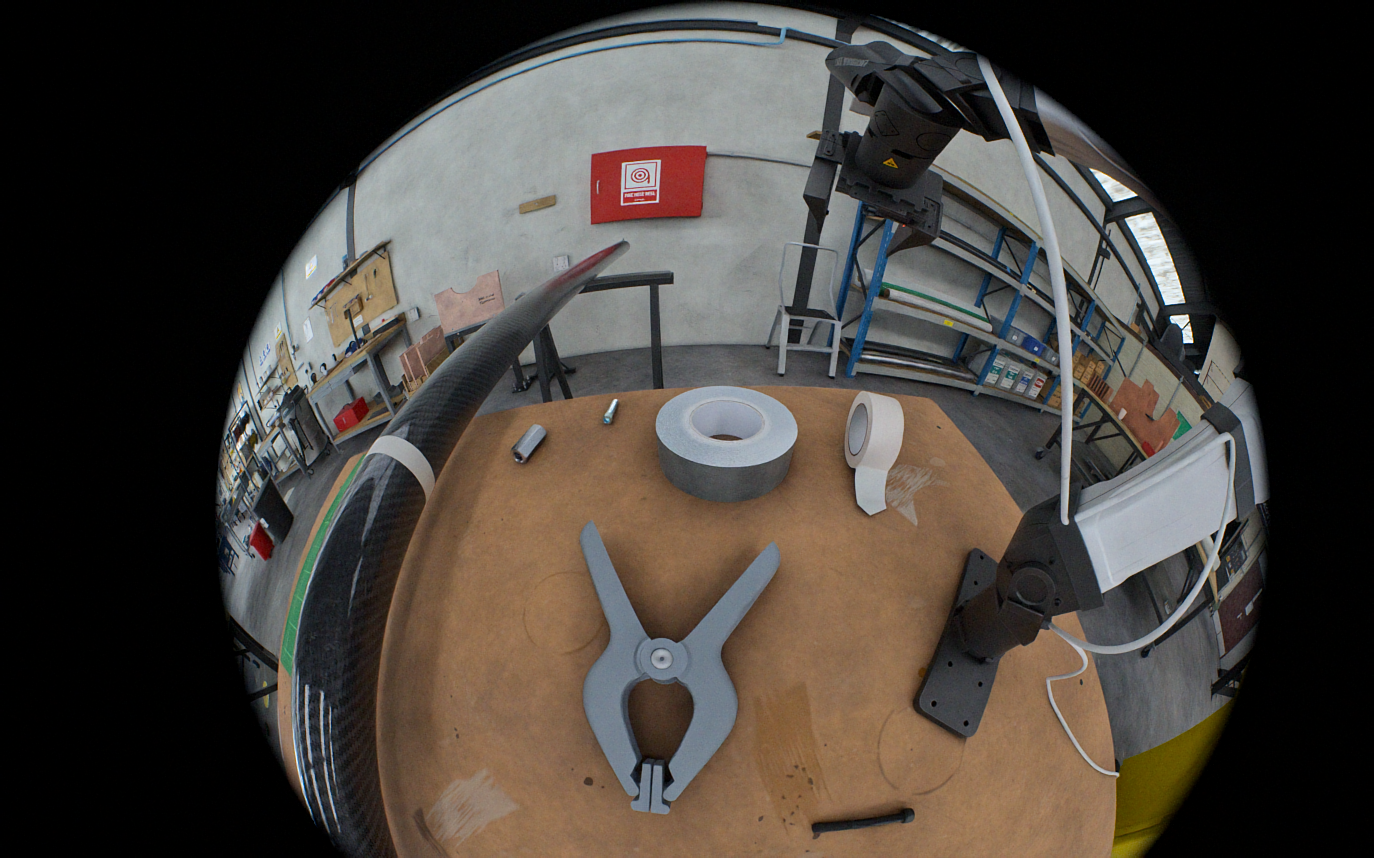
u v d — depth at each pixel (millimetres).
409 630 191
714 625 216
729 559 286
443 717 156
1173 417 756
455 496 296
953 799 157
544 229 1472
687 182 1356
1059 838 87
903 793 166
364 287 866
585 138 918
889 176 134
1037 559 152
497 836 107
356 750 55
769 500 333
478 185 867
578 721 187
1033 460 2232
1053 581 140
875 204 165
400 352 1658
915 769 178
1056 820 107
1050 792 134
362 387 1627
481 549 261
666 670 188
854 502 343
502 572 250
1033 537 153
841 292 2285
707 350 2595
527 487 315
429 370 1543
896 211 164
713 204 1656
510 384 2150
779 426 333
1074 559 124
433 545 252
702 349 2603
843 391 499
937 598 276
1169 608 848
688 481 313
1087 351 2807
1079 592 126
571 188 1263
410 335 1599
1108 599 1326
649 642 197
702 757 164
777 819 157
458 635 204
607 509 307
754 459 297
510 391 2078
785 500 335
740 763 183
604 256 884
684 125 1023
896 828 147
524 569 256
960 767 175
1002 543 329
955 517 346
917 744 192
